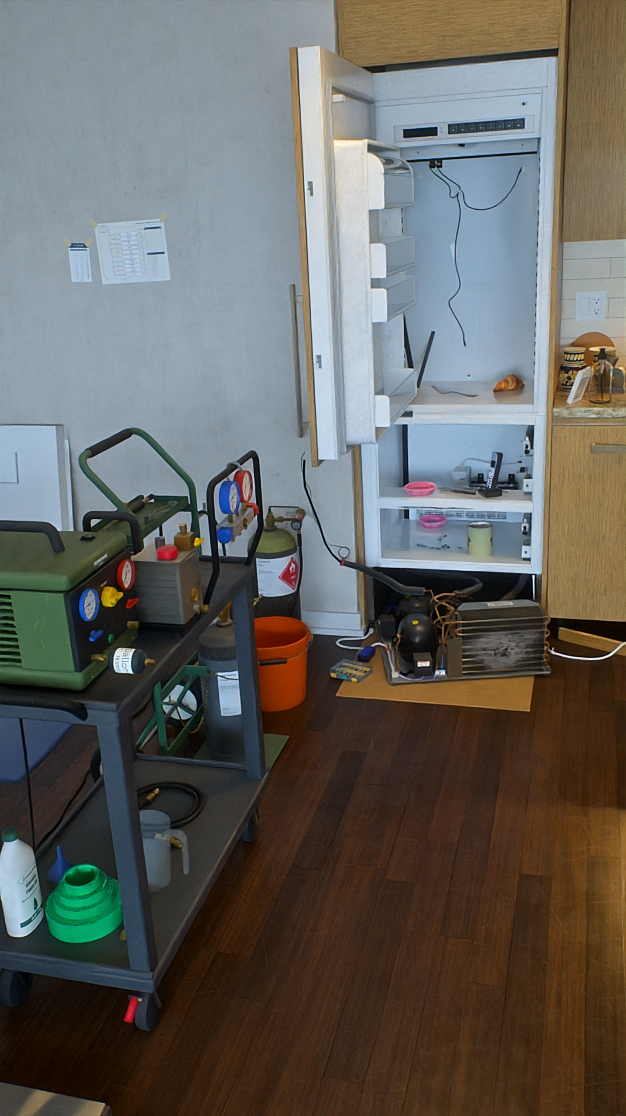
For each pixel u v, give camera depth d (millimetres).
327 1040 2040
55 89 3530
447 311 4002
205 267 3605
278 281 3552
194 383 3770
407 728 3222
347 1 3213
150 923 1948
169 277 3653
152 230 3609
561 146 3216
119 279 3707
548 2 3067
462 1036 2032
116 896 2129
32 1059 2036
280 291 3562
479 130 3321
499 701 3354
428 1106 1882
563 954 2235
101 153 3564
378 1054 2001
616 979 2157
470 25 3144
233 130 3415
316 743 3162
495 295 3932
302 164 2749
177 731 3283
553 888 2447
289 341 3616
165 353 3760
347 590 3898
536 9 3082
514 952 2248
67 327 3830
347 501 3770
